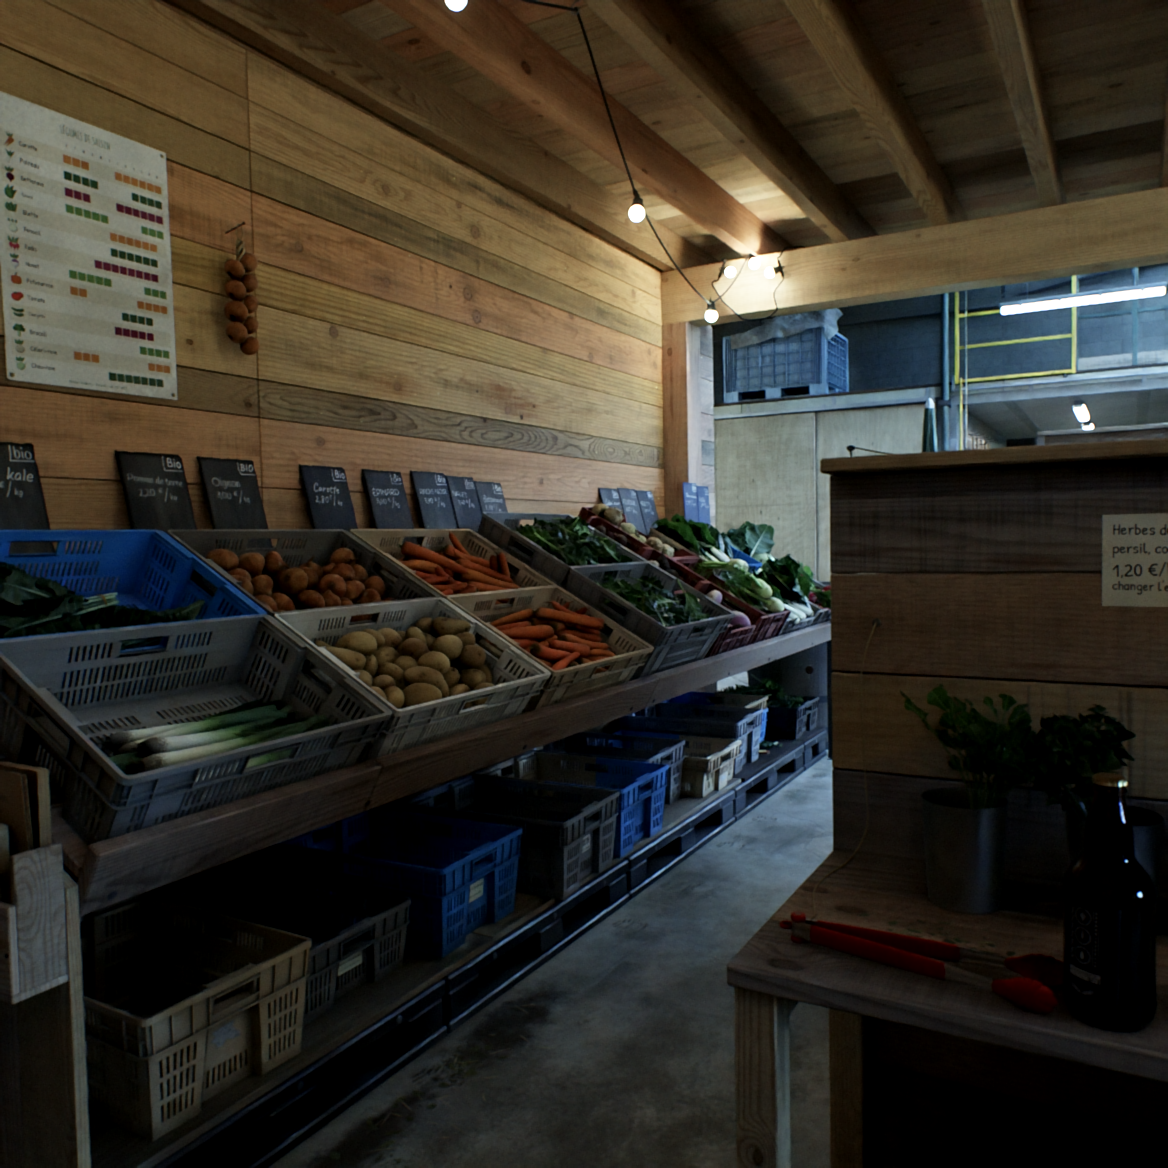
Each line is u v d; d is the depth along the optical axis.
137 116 2.537
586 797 3.249
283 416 2.974
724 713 4.754
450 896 2.511
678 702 5.313
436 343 3.625
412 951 2.546
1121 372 9.212
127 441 2.515
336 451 3.173
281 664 2.055
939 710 1.270
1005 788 1.235
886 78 3.440
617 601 3.086
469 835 2.888
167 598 2.218
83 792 1.504
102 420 2.454
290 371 2.998
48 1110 1.507
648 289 5.202
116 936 2.267
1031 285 13.649
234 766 1.636
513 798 3.372
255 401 2.881
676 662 3.310
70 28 2.374
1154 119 3.943
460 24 2.815
